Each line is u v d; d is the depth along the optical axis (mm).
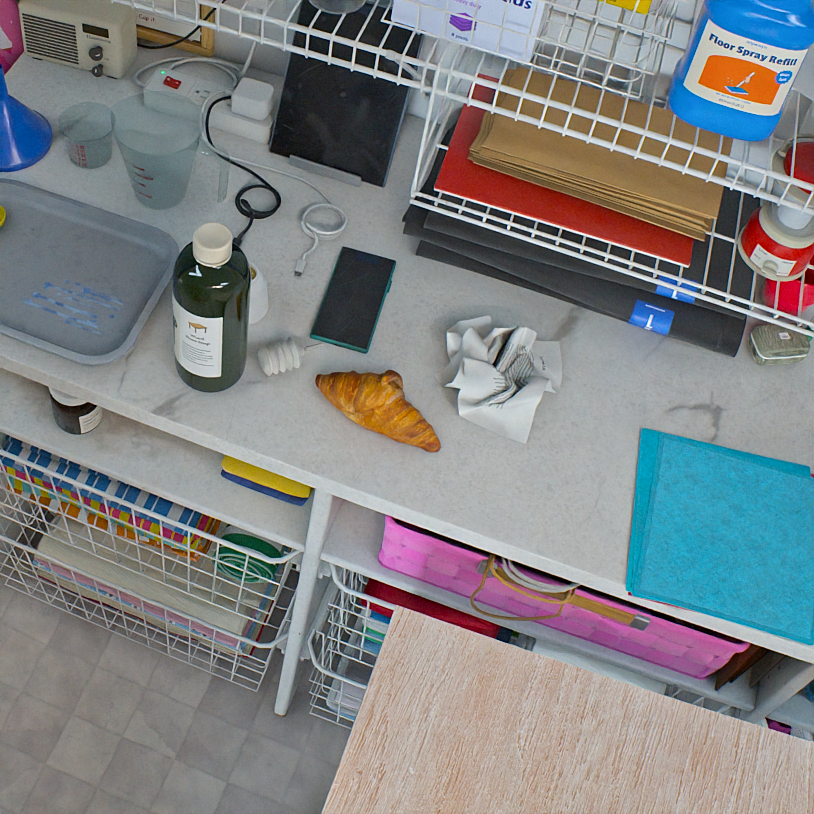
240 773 1939
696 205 1235
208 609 1980
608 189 1265
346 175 1525
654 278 1341
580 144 1304
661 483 1243
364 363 1355
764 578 1166
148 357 1359
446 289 1425
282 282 1431
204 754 1961
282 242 1472
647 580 1169
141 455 1554
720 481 1243
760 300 1416
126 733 1984
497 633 1591
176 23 1667
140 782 1928
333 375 1304
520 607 1381
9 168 1542
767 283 1369
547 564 1203
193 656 1980
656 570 1176
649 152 1291
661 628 1282
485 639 1169
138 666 2064
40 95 1642
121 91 1647
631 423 1302
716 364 1353
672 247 1249
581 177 1272
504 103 1352
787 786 1055
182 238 1475
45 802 1902
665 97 1418
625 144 1302
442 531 1240
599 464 1268
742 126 1070
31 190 1496
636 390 1330
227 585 2020
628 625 1294
